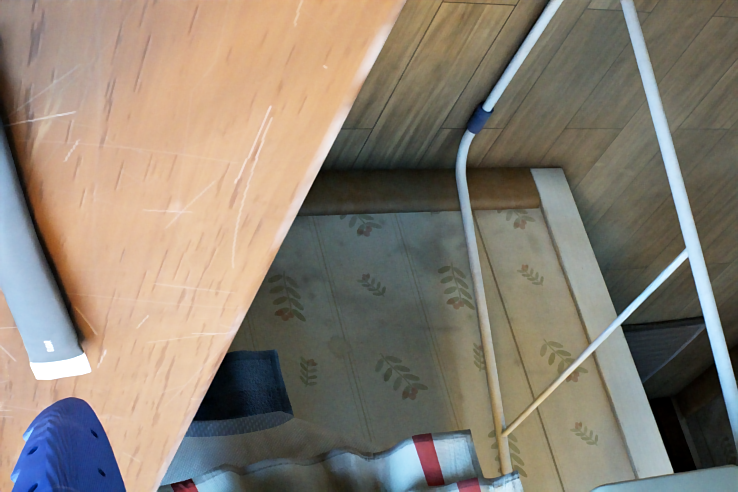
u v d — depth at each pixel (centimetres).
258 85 20.9
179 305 27.1
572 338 188.5
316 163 23.6
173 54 19.7
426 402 174.3
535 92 183.4
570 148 200.1
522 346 184.7
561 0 162.3
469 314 184.6
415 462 115.3
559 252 195.2
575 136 197.2
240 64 20.3
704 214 233.7
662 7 172.1
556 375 184.0
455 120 184.8
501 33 168.6
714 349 121.7
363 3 19.7
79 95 20.0
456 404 175.8
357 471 115.3
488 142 192.4
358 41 20.5
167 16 18.8
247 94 21.1
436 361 178.4
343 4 19.6
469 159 195.5
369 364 174.6
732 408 118.1
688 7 173.6
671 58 184.0
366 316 178.6
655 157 209.5
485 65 174.3
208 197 23.6
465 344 181.6
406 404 173.1
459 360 179.8
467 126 185.2
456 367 179.0
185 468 121.1
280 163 23.2
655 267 249.5
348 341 175.4
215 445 123.6
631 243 236.9
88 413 17.4
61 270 24.6
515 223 196.7
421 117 181.9
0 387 28.4
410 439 116.5
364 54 20.9
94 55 19.2
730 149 213.5
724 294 271.6
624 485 102.0
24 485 15.4
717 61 187.8
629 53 180.2
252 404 149.2
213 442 123.8
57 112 20.2
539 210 199.8
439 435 118.1
